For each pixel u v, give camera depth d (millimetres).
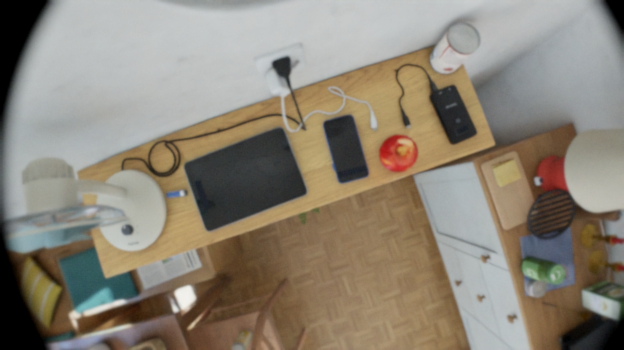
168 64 400
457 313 1723
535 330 881
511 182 902
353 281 1733
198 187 637
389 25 513
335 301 1725
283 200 637
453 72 667
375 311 1722
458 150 655
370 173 651
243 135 655
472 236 1151
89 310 1275
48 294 1203
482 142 657
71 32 264
